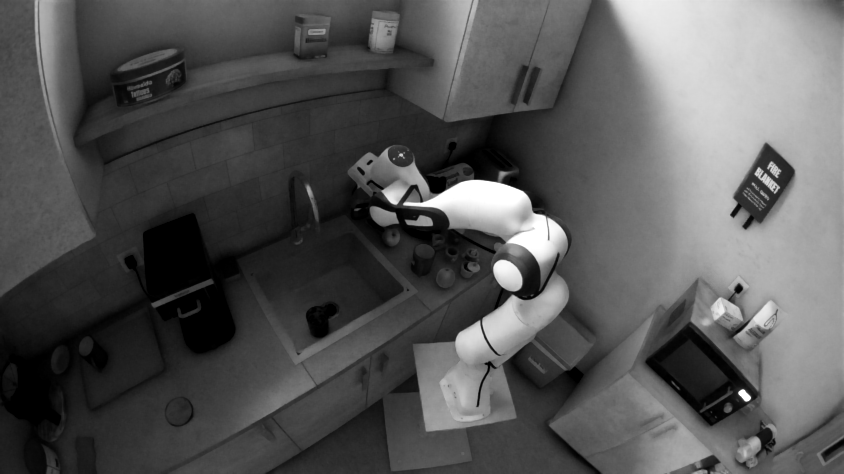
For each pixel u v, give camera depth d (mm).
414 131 1368
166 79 441
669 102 1027
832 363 573
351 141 1161
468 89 933
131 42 419
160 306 598
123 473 437
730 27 666
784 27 461
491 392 1034
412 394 1733
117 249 674
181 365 742
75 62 299
